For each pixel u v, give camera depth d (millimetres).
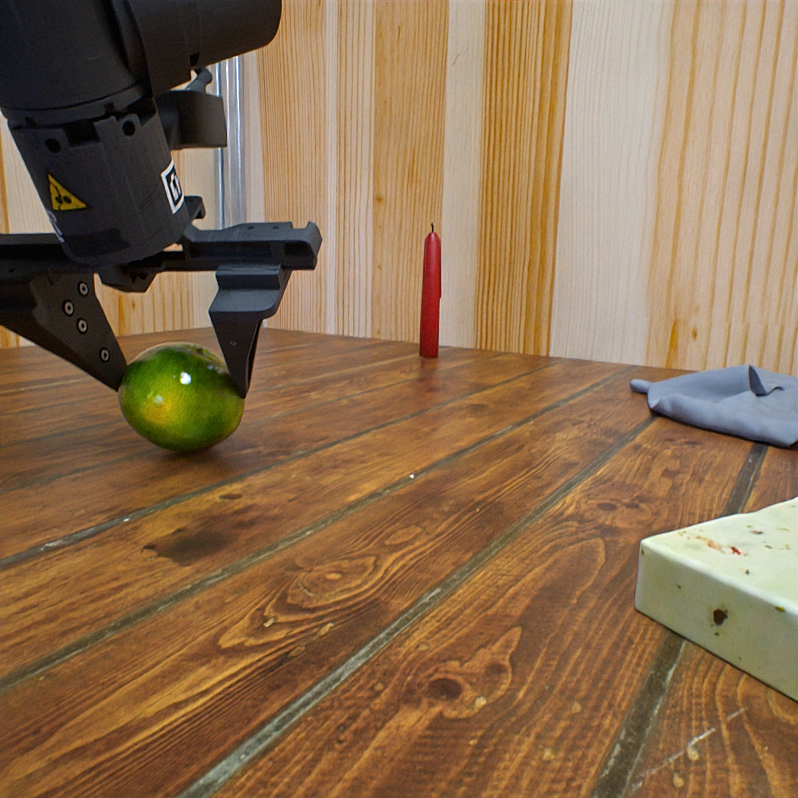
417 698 176
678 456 396
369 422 457
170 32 262
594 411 506
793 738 164
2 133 711
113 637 200
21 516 286
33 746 156
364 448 397
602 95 704
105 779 147
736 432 438
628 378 647
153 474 343
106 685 178
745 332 671
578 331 756
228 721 165
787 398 527
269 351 760
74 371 613
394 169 841
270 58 910
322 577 239
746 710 174
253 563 249
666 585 211
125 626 206
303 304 947
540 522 293
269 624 209
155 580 234
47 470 345
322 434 424
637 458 390
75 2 239
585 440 425
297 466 361
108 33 252
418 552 261
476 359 740
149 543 263
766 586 189
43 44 241
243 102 945
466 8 763
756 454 404
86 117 259
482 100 770
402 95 820
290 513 296
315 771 150
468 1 760
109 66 256
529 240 768
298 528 281
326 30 859
